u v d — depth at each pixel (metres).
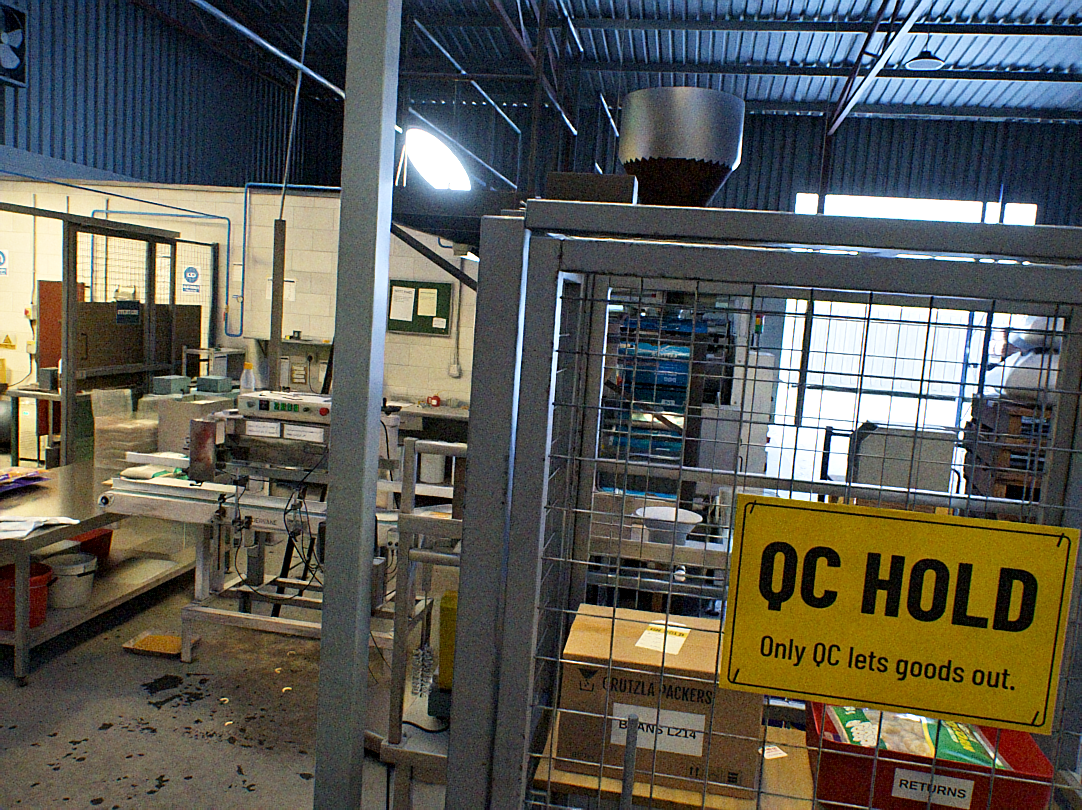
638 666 1.345
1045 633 0.877
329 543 1.760
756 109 14.814
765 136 15.428
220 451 3.983
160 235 7.249
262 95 15.081
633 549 1.725
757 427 5.141
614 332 3.625
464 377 7.853
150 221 8.252
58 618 4.037
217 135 13.845
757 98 14.743
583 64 13.841
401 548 1.817
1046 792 1.246
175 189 8.174
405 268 7.850
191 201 8.157
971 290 0.860
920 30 11.602
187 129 13.019
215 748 3.375
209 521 3.945
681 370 5.372
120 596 4.373
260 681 3.977
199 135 13.337
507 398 0.955
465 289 7.770
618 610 1.571
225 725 3.557
